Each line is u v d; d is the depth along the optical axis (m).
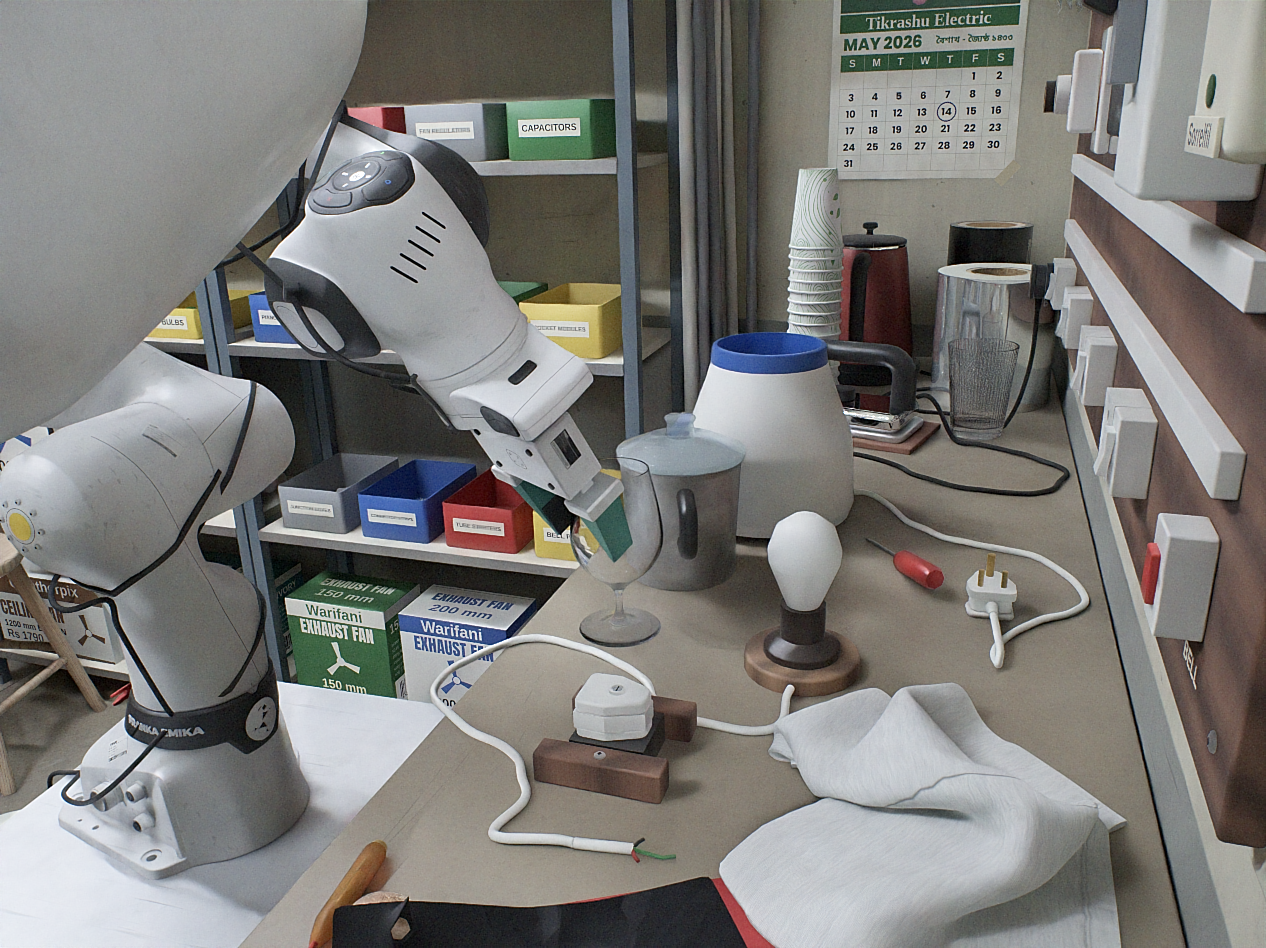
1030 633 0.829
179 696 0.819
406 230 0.603
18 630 2.400
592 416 2.030
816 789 0.618
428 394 0.679
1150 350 0.602
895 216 1.719
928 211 1.700
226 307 1.883
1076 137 1.593
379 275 0.613
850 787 0.600
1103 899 0.545
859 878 0.539
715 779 0.660
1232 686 0.412
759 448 0.985
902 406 1.300
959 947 0.515
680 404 1.931
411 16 1.880
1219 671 0.434
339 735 1.030
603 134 1.602
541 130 1.588
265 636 2.116
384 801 0.648
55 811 0.927
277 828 0.883
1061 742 0.686
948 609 0.873
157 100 0.105
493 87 1.874
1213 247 0.462
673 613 0.882
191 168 0.113
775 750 0.670
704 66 1.615
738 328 1.873
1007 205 1.657
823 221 1.420
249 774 0.863
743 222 1.806
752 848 0.569
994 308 1.374
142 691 0.826
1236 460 0.421
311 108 0.137
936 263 1.723
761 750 0.688
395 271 0.611
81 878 0.842
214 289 1.862
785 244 1.795
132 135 0.103
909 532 1.034
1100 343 0.820
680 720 0.694
